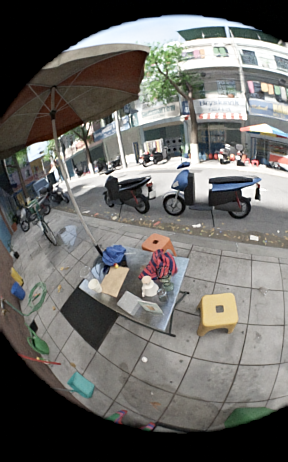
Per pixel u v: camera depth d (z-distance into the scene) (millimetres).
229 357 646
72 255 1744
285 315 808
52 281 1259
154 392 401
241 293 1138
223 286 1242
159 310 572
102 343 743
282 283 1110
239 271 1361
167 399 344
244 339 754
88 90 605
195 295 1199
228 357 648
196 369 596
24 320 514
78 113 995
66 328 759
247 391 312
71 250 1845
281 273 1214
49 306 913
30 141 690
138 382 472
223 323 684
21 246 1985
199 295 1194
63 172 848
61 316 862
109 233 2179
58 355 427
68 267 1509
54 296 1062
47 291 1097
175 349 765
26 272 1275
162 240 1433
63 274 1398
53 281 1262
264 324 815
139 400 302
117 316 1012
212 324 691
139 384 455
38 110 390
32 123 472
